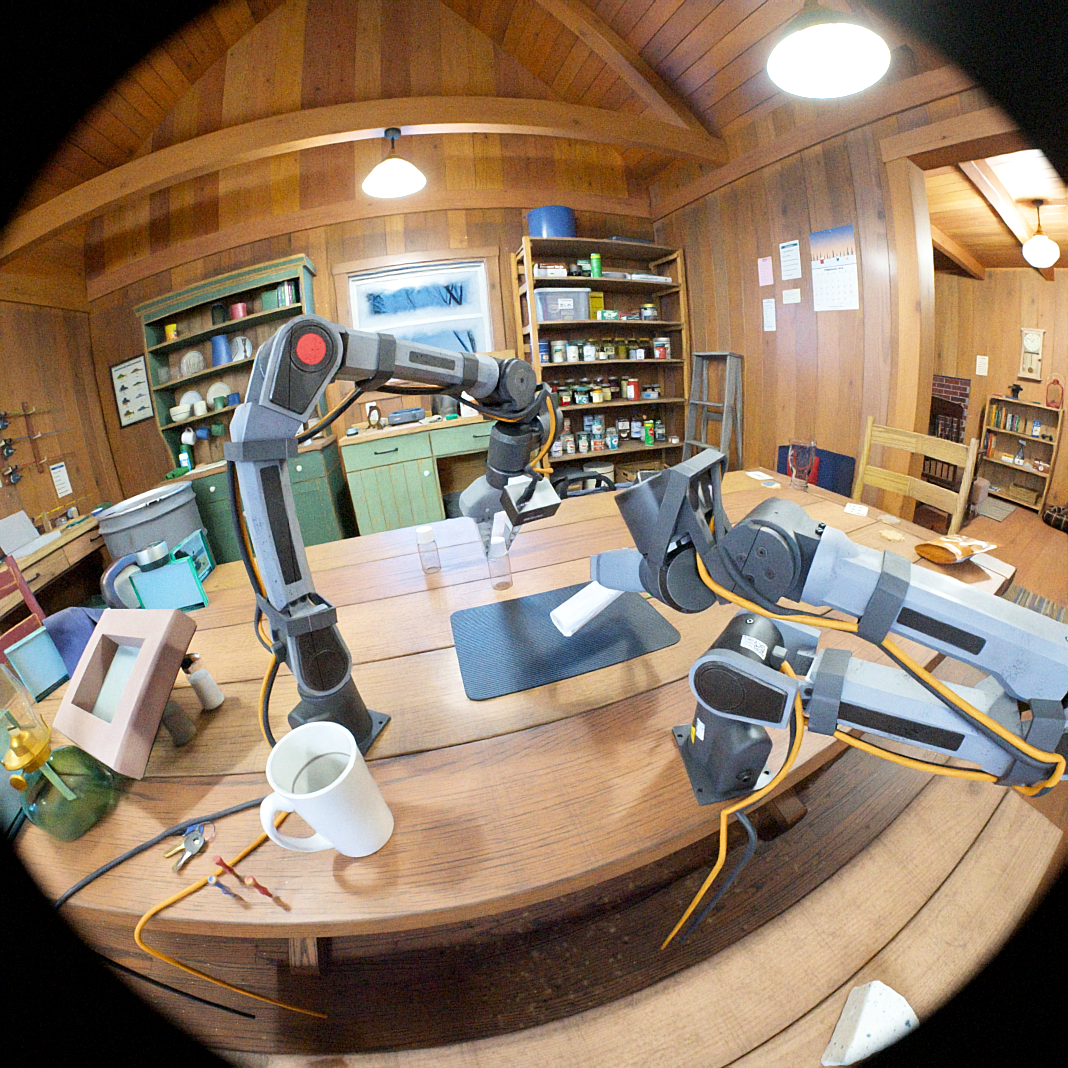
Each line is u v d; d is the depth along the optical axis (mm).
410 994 491
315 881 233
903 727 190
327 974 500
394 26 1491
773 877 682
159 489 1814
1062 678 105
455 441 2380
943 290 2828
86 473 1710
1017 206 1076
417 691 477
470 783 347
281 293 1975
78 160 891
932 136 684
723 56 1143
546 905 717
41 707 336
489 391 478
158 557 605
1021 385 2289
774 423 2163
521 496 527
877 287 1259
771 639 294
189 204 1621
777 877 678
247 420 257
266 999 215
